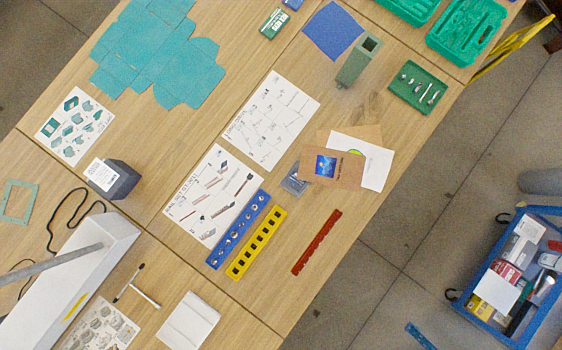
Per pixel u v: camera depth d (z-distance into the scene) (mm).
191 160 779
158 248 759
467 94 1609
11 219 766
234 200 768
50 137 787
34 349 636
